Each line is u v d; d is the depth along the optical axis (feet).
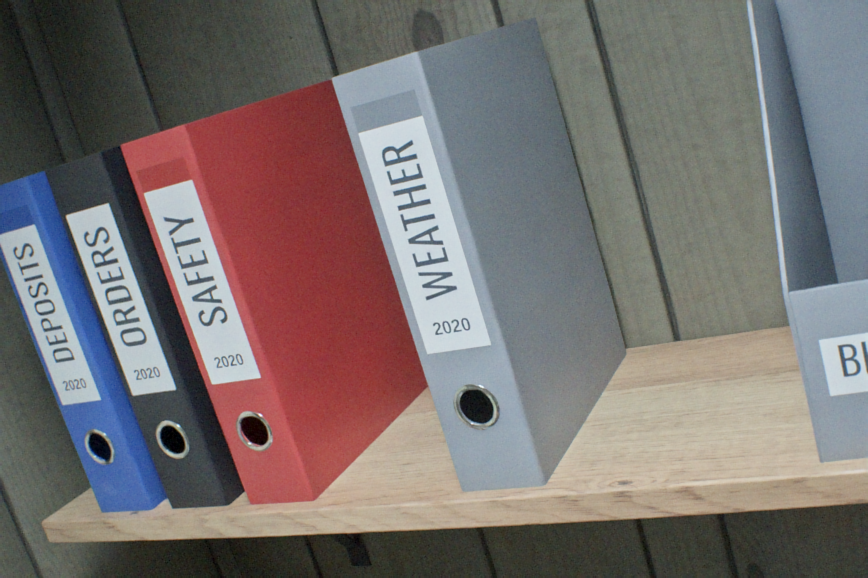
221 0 3.255
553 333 2.511
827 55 2.489
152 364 2.702
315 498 2.625
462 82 2.283
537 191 2.577
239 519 2.694
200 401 2.729
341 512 2.534
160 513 2.850
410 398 3.140
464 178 2.206
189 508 2.824
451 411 2.352
